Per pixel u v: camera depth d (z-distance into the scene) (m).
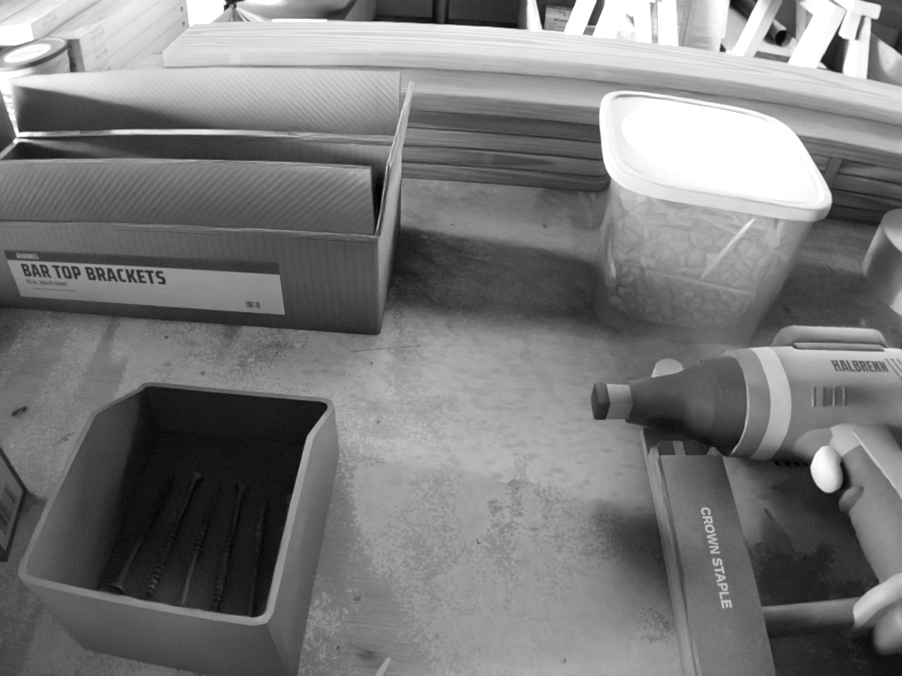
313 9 2.287
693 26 2.239
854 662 0.288
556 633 0.305
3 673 0.262
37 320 0.448
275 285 0.428
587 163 0.589
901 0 1.505
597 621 0.310
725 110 0.479
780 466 0.383
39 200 0.386
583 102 0.556
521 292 0.495
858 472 0.331
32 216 0.397
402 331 0.458
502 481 0.370
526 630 0.306
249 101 0.482
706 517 0.317
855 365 0.361
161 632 0.247
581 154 0.583
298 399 0.352
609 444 0.393
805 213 0.374
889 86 0.646
